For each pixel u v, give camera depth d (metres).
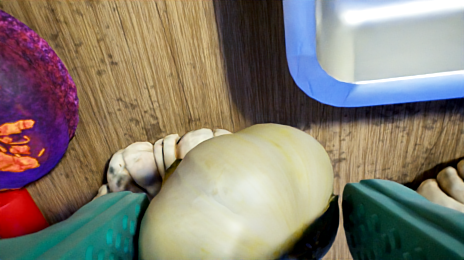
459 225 0.054
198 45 0.159
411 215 0.062
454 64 0.123
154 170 0.176
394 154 0.182
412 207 0.065
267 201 0.069
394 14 0.143
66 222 0.067
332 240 0.091
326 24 0.139
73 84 0.170
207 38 0.157
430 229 0.055
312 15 0.114
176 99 0.174
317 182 0.076
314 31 0.117
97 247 0.063
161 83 0.170
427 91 0.125
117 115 0.181
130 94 0.175
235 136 0.076
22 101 0.148
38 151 0.159
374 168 0.187
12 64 0.146
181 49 0.161
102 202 0.081
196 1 0.150
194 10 0.152
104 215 0.072
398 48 0.133
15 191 0.201
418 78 0.123
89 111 0.181
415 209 0.064
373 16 0.144
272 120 0.177
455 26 0.136
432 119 0.171
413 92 0.126
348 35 0.143
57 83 0.162
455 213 0.059
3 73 0.143
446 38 0.133
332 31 0.141
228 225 0.068
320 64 0.123
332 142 0.181
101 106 0.179
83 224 0.067
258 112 0.175
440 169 0.185
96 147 0.193
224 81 0.167
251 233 0.069
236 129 0.181
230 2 0.149
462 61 0.124
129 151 0.175
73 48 0.164
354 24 0.144
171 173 0.096
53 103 0.156
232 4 0.149
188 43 0.159
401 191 0.077
